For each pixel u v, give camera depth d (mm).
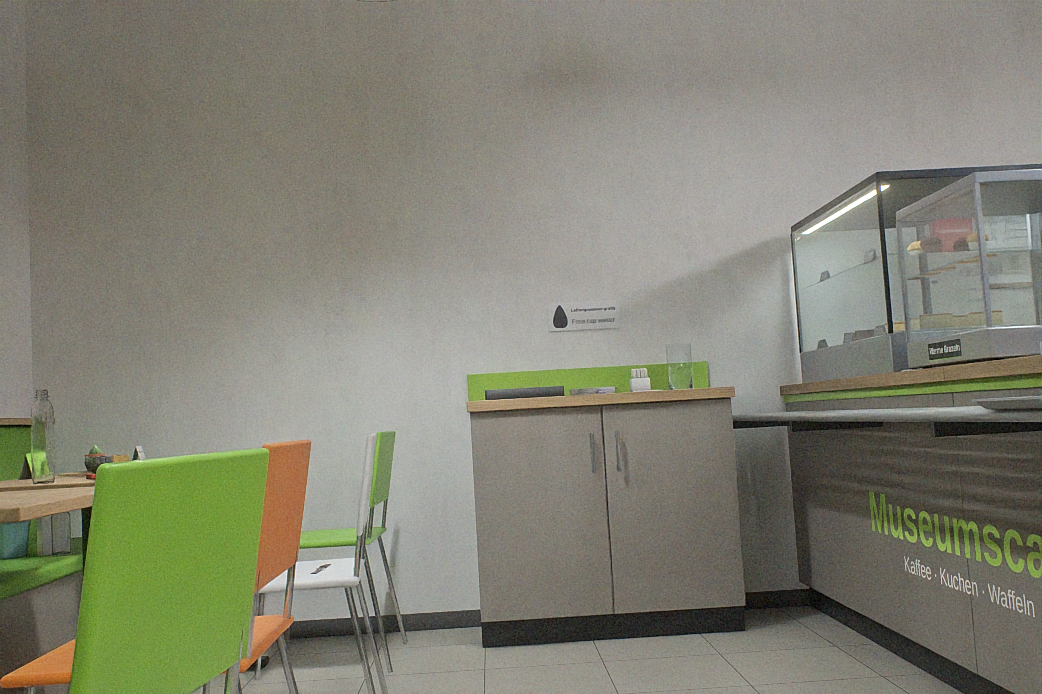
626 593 3632
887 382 3016
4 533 3348
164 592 969
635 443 3674
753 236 4183
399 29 4206
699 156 4202
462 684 3157
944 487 2718
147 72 4161
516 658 3459
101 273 4093
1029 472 2284
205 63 4171
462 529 4057
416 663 3469
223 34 4183
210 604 1088
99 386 4058
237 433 4060
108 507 845
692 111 4216
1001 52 4274
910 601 2984
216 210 4126
